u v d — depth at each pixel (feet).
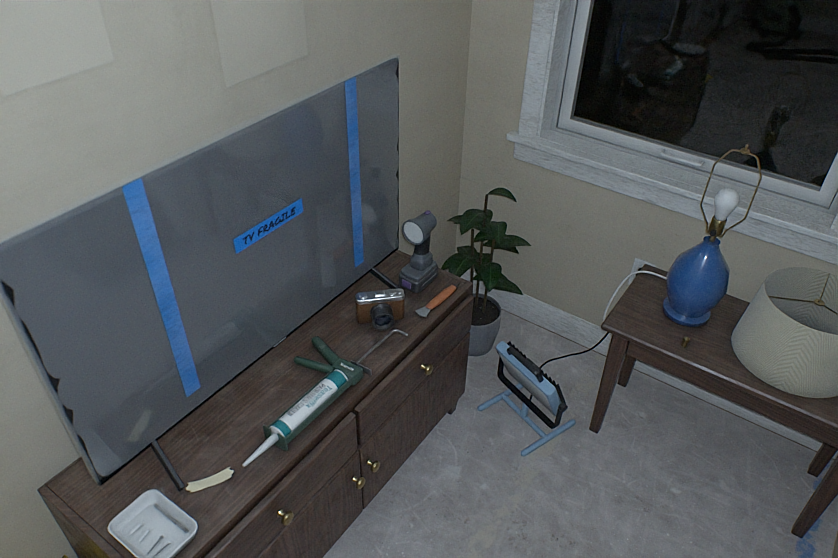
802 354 5.222
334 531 5.448
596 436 7.007
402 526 6.140
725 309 6.251
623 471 6.668
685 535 6.127
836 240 5.635
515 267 8.166
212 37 4.211
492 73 6.945
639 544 6.047
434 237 7.973
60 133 3.619
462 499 6.378
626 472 6.659
